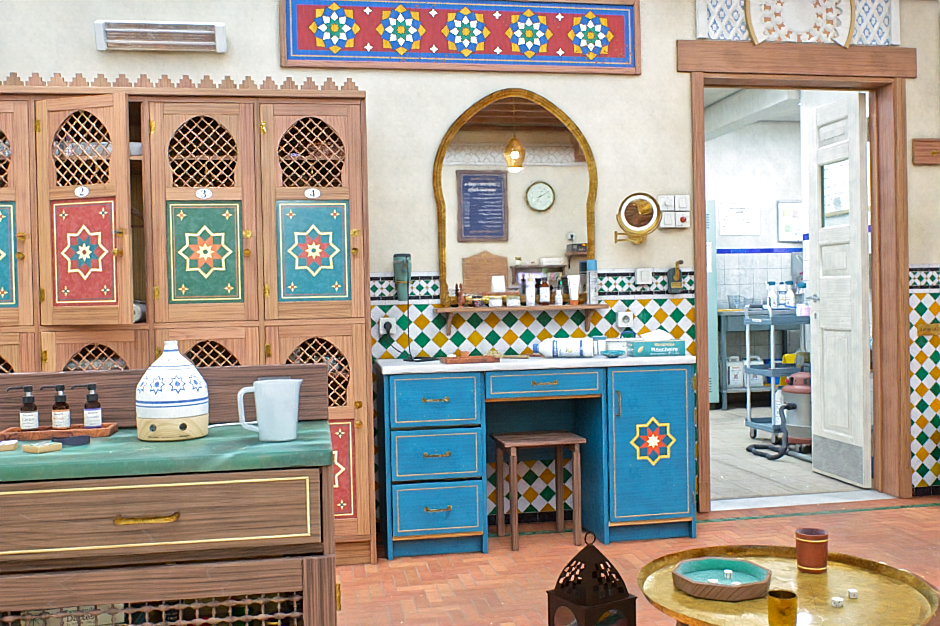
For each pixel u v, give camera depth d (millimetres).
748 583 1853
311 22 4048
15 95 3384
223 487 1627
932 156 4575
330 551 1677
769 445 6085
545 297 4161
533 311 4251
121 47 3871
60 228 3387
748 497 4686
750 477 5194
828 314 5088
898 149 4546
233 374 2028
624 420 3844
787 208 8825
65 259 3385
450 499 3720
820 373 5184
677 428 3886
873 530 3982
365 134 3610
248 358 3543
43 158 3392
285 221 3567
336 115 3590
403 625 2957
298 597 1654
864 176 4765
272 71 4034
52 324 3398
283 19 4016
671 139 4358
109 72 3914
